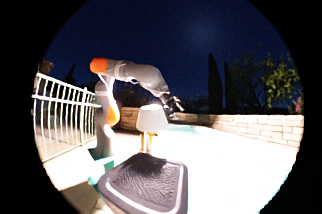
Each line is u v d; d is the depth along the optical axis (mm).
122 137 1794
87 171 393
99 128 439
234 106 4674
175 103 429
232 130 1512
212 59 5552
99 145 409
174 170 120
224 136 1130
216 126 2116
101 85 373
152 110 351
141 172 104
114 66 307
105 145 435
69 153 430
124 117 2643
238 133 1300
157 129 348
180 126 2342
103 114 443
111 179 66
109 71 314
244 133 1169
